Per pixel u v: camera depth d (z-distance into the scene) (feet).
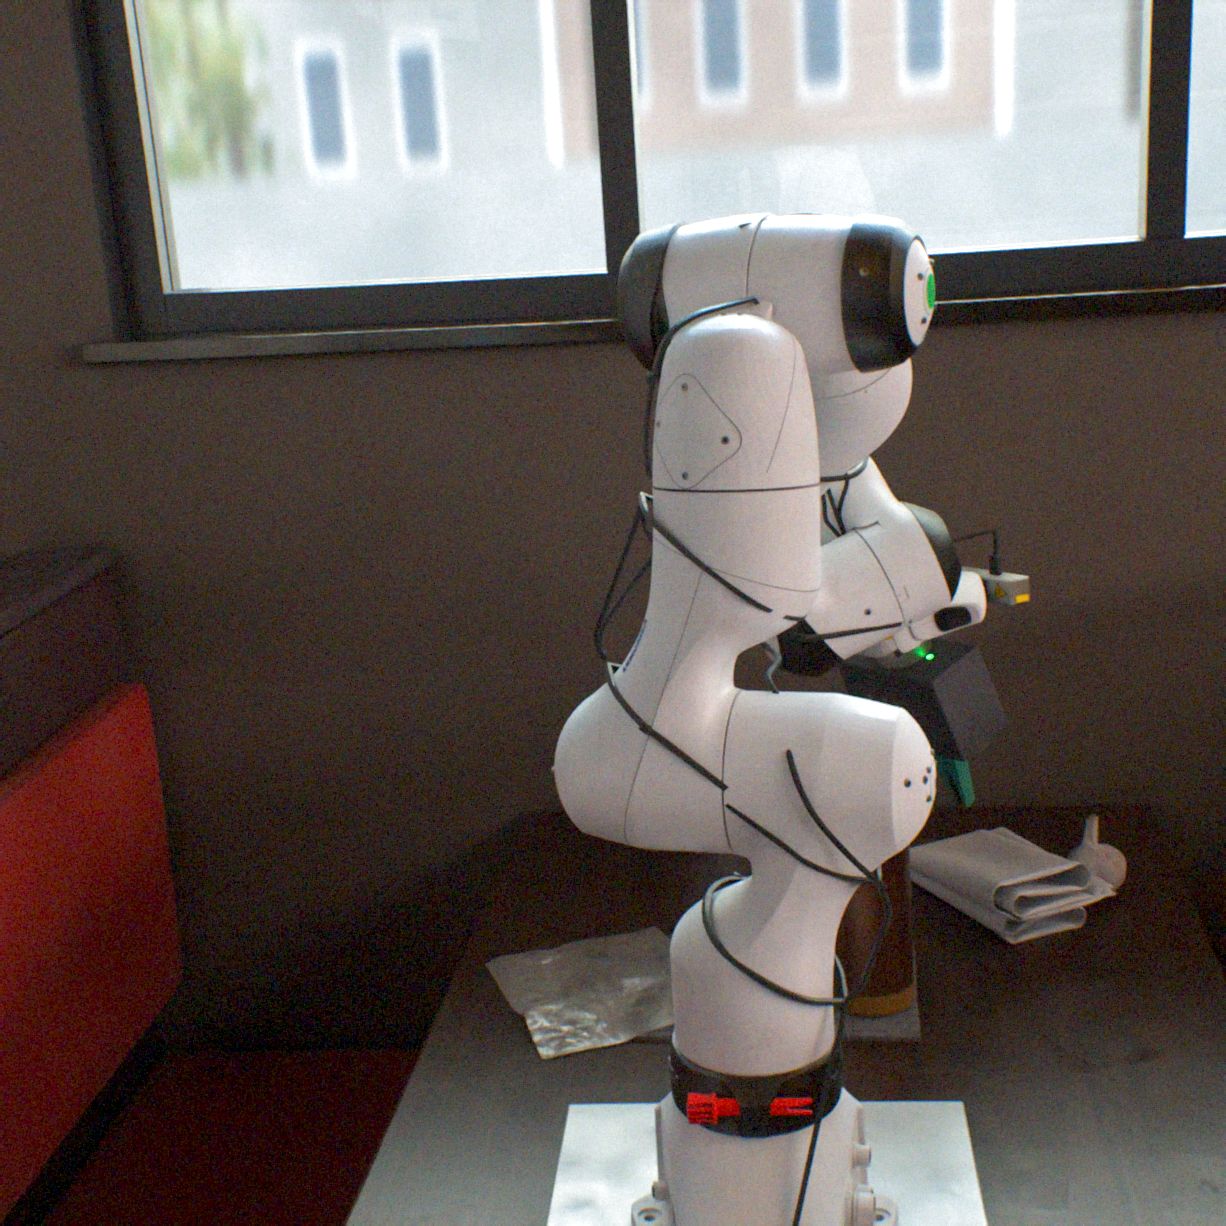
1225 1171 4.536
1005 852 5.973
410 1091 5.117
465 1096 5.070
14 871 5.898
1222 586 6.543
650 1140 4.737
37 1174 6.144
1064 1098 4.880
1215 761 6.706
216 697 7.141
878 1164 4.574
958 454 6.541
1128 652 6.644
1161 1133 4.703
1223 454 6.428
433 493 6.823
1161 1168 4.558
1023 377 6.445
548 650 6.922
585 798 4.064
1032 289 6.511
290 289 6.849
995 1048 5.143
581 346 6.614
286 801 7.216
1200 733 6.686
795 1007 4.080
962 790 5.845
